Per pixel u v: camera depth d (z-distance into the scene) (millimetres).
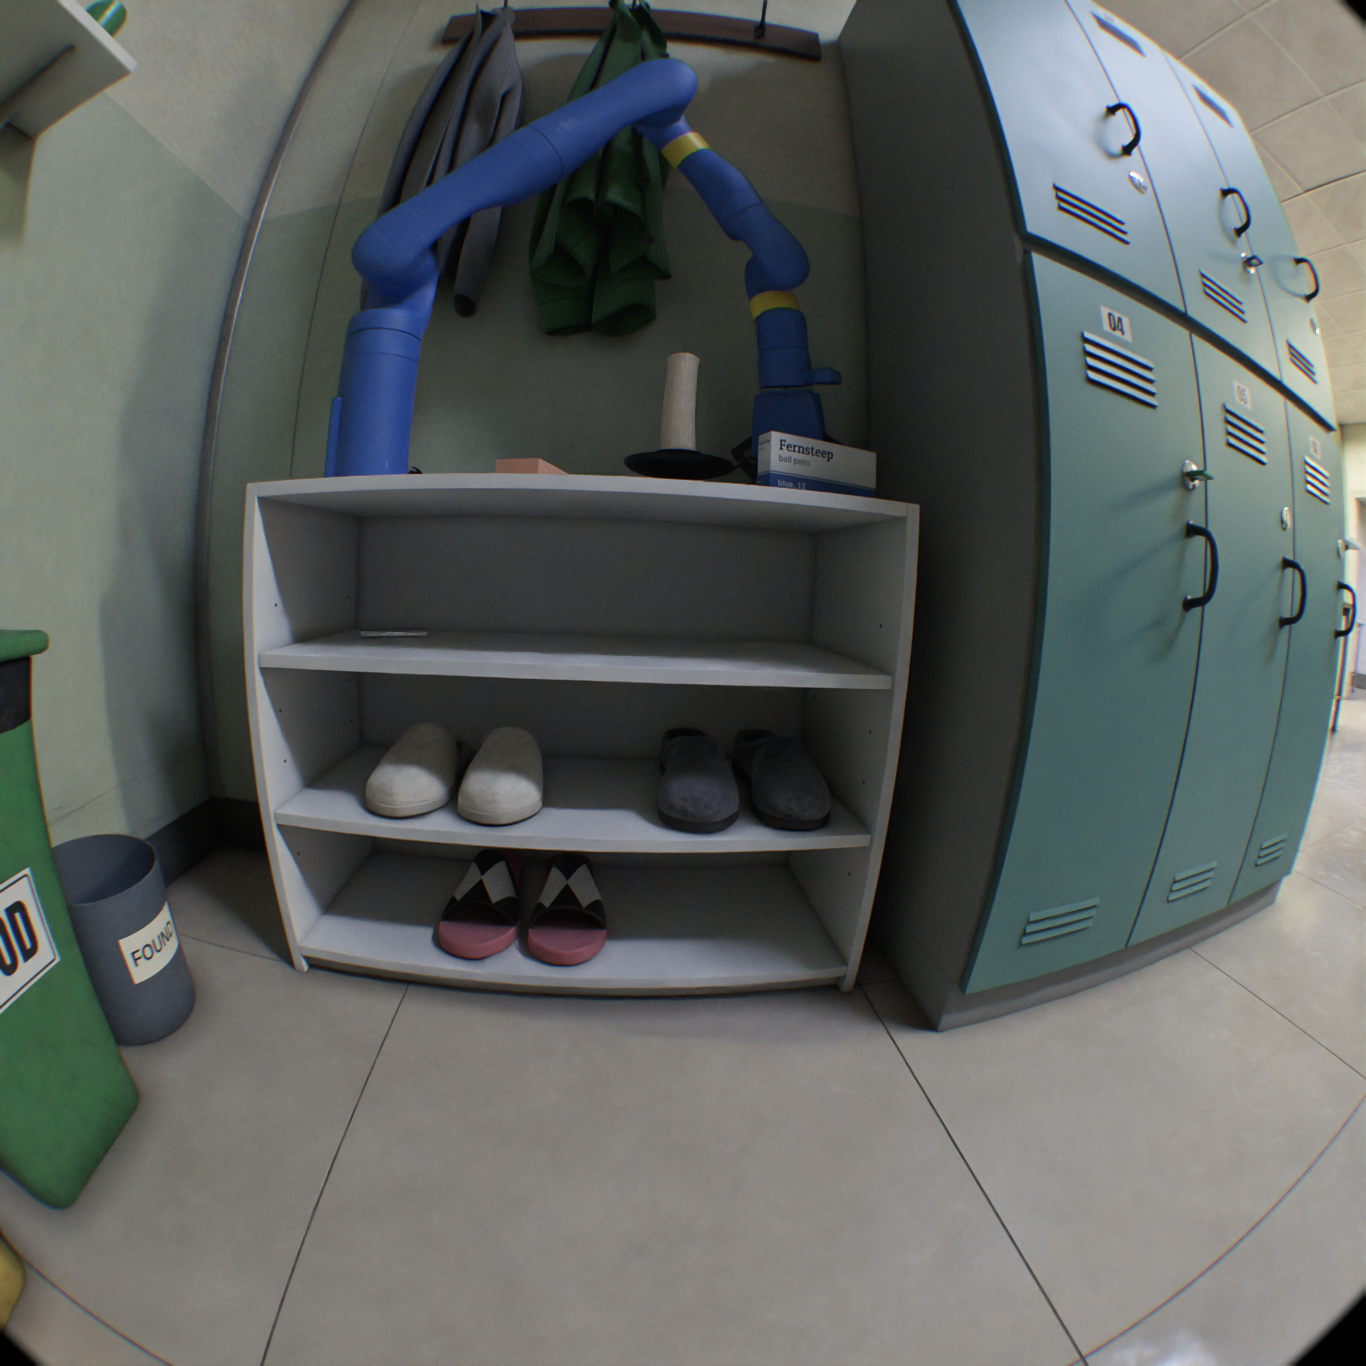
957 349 610
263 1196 277
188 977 490
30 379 366
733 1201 370
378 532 840
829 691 831
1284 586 536
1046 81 403
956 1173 367
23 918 233
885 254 768
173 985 448
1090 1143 351
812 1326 227
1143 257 451
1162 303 470
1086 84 404
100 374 500
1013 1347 153
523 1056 551
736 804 690
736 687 923
